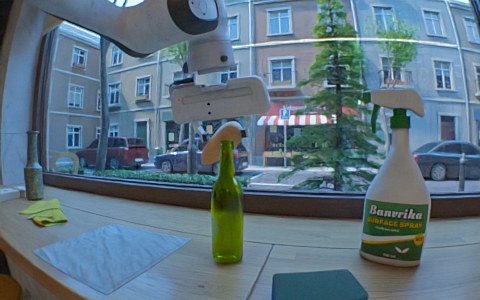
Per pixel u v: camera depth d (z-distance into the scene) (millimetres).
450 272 235
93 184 823
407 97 290
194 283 284
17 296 429
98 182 812
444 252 297
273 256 367
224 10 395
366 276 278
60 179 903
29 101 963
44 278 251
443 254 291
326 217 569
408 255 278
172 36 332
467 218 427
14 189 651
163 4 293
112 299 228
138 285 267
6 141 846
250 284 284
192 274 307
